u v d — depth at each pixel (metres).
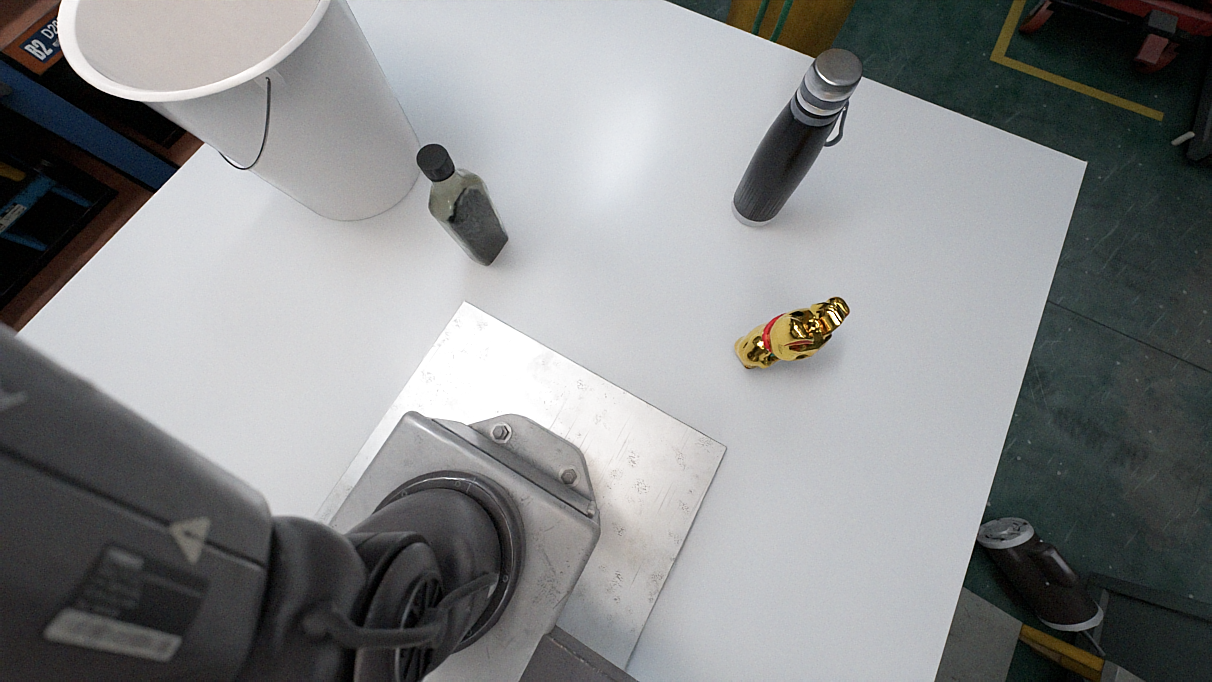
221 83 0.365
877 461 0.514
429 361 0.545
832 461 0.516
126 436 0.095
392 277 0.598
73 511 0.080
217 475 0.118
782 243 0.600
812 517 0.498
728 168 0.638
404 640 0.157
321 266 0.606
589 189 0.632
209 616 0.101
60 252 1.410
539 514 0.328
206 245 0.619
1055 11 1.664
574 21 0.728
